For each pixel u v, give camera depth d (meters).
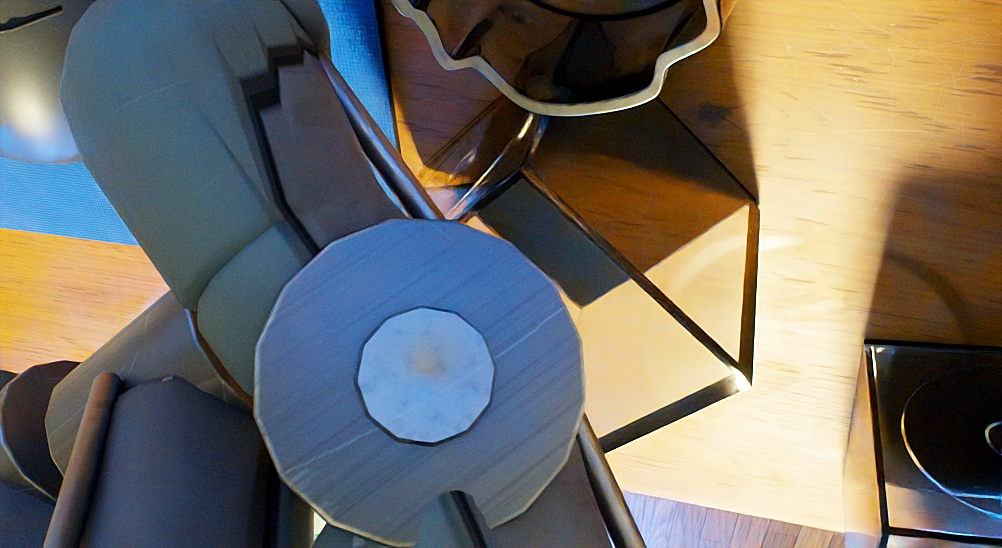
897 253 0.262
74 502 0.061
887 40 0.221
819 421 0.317
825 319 0.285
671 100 0.246
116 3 0.055
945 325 0.276
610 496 0.060
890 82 0.228
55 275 0.363
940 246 0.257
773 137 0.246
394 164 0.063
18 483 0.079
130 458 0.064
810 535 1.572
